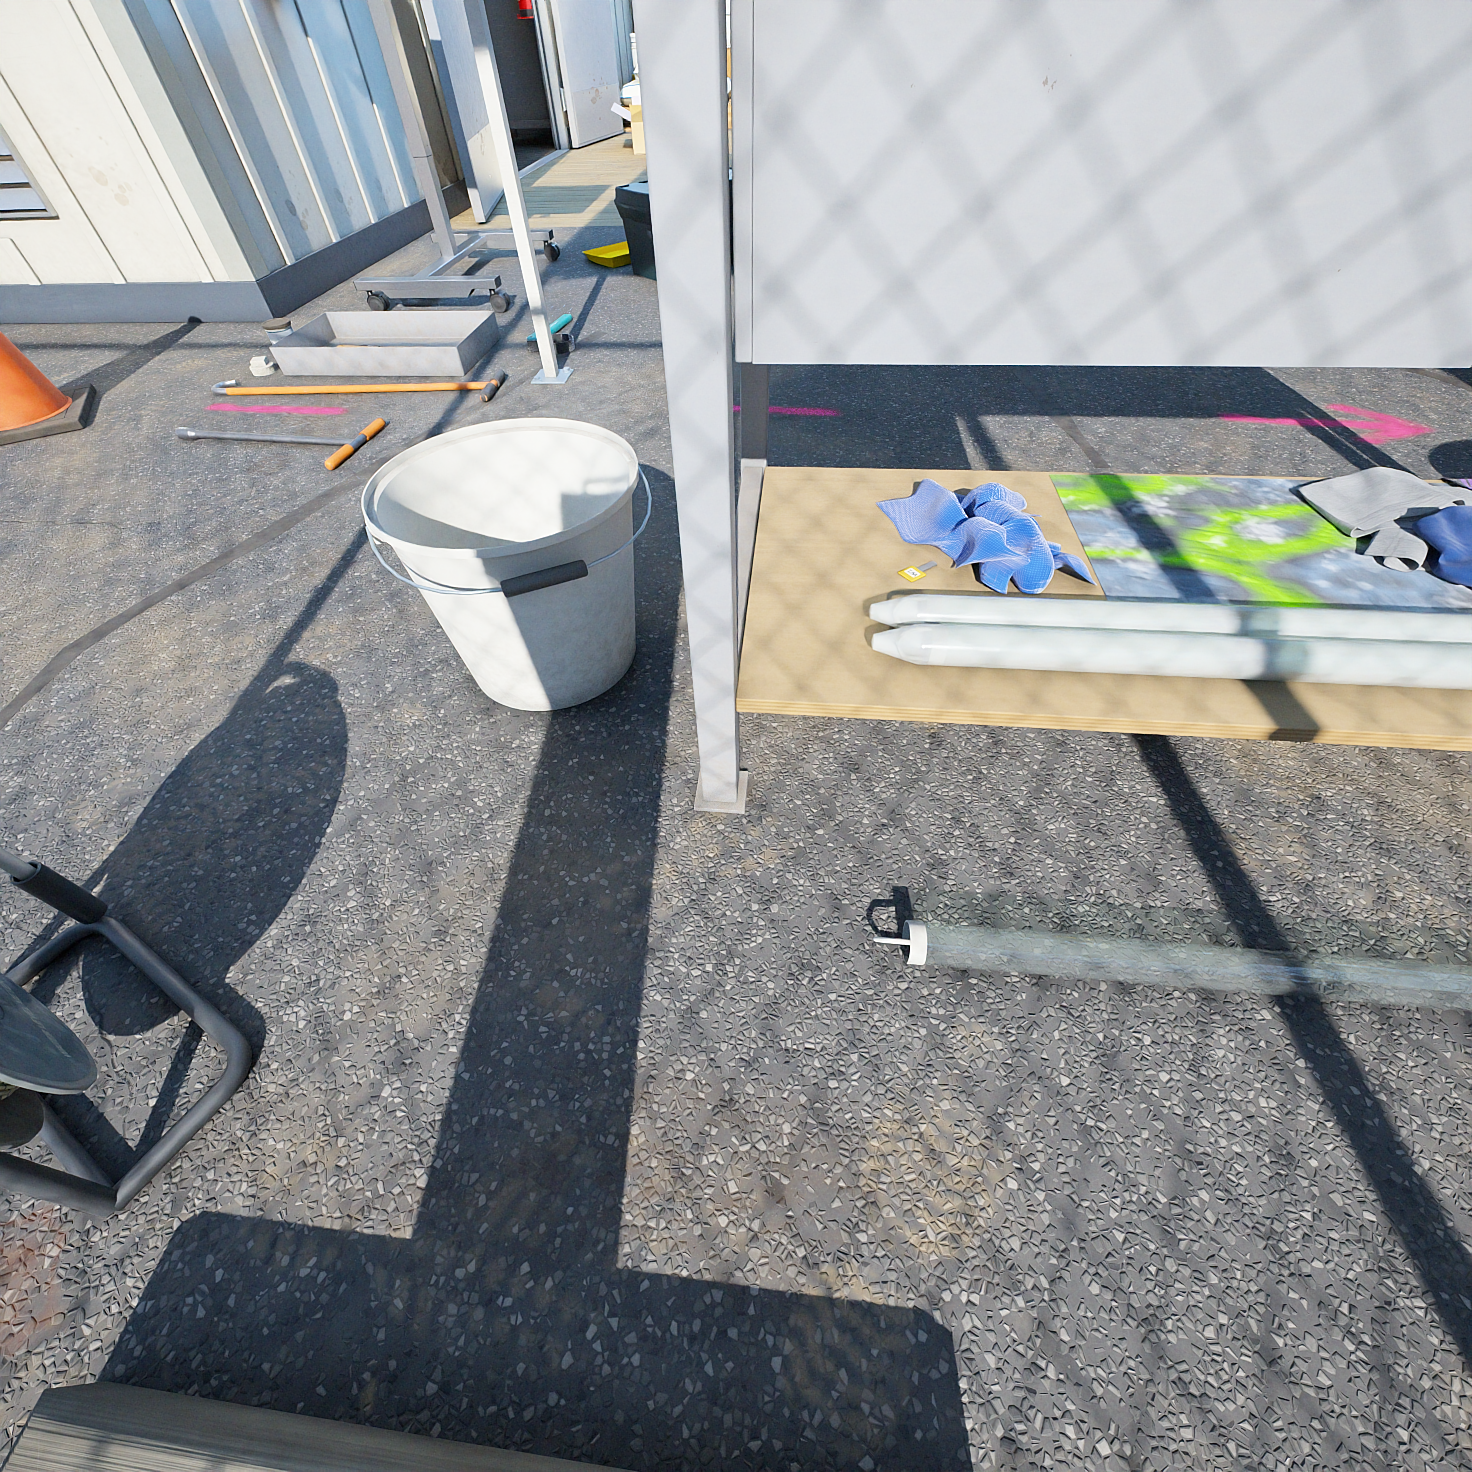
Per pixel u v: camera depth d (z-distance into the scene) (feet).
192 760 2.741
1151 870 2.256
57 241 6.470
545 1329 1.518
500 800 2.549
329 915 2.243
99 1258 1.632
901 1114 1.788
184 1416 1.313
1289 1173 1.669
